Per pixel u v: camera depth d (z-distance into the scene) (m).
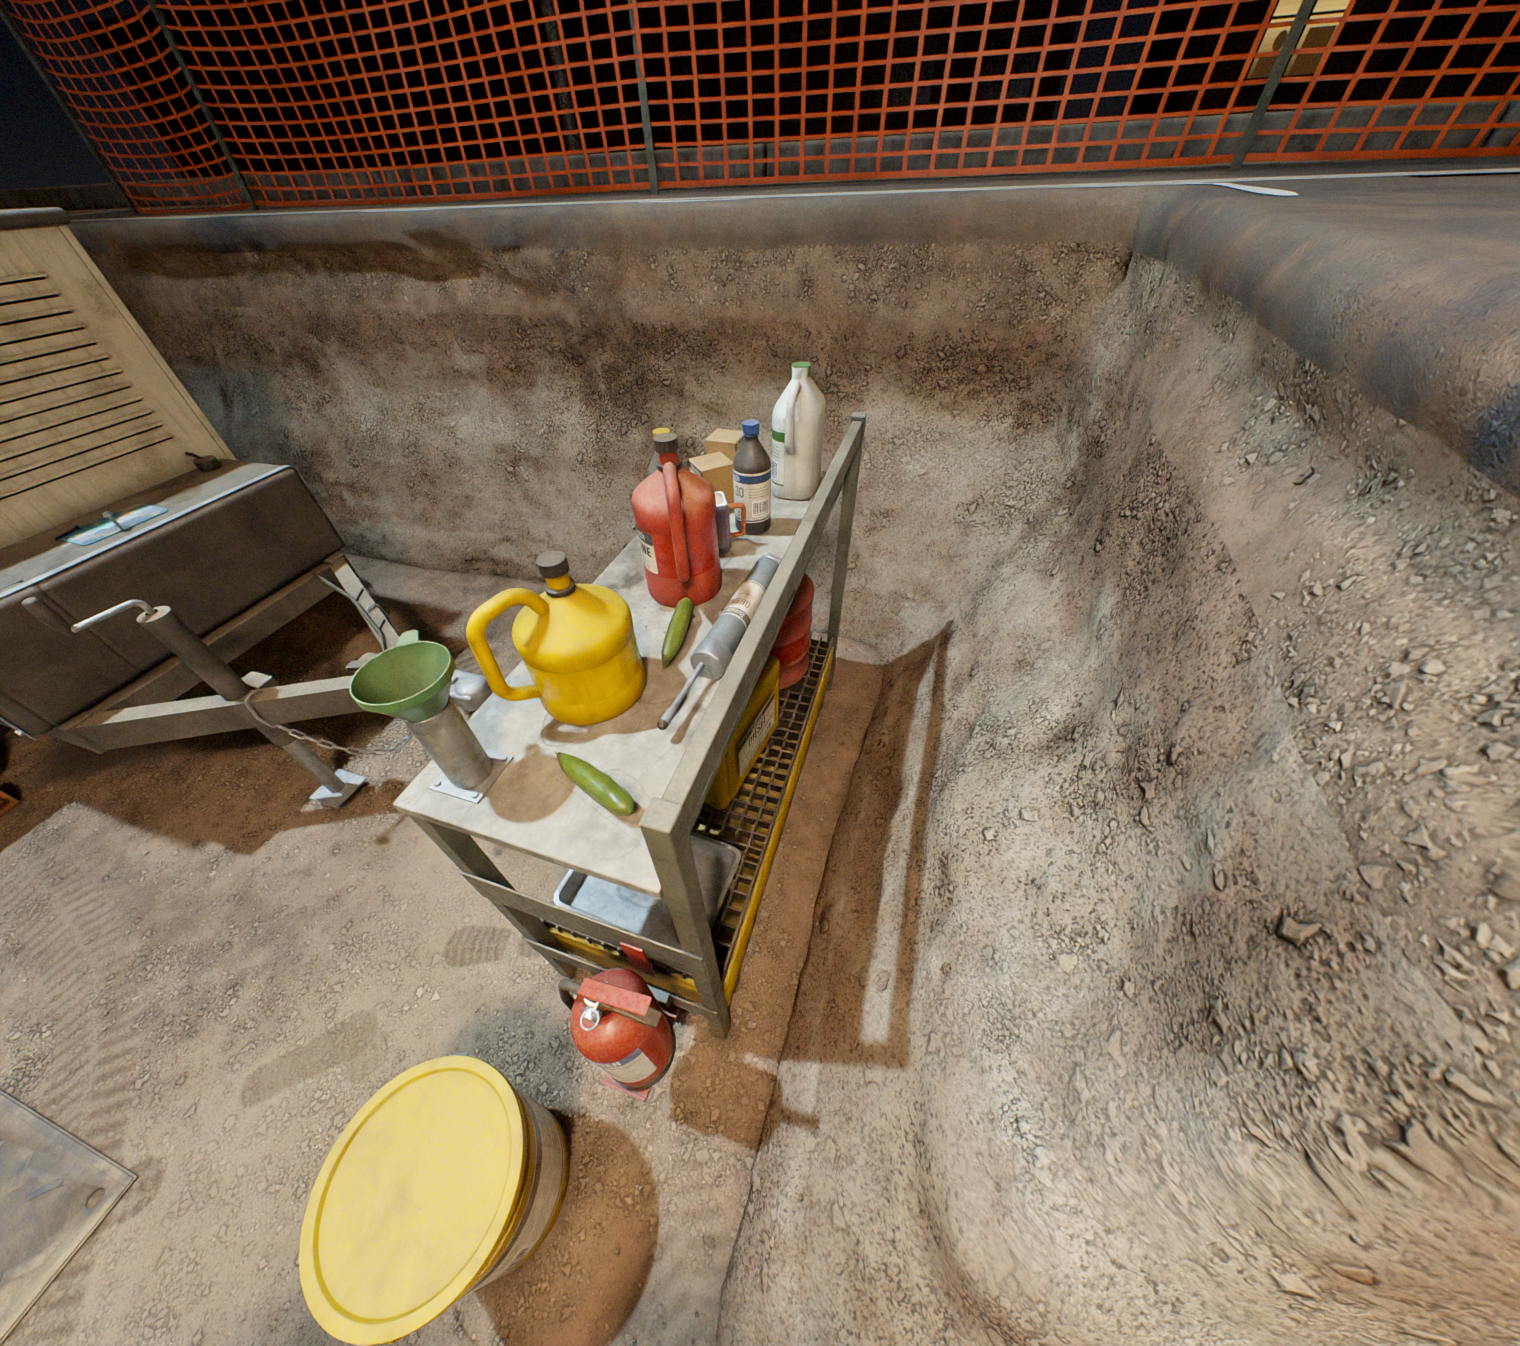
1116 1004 0.653
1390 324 0.545
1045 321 1.627
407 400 2.502
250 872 1.554
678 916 0.680
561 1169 1.011
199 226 2.327
